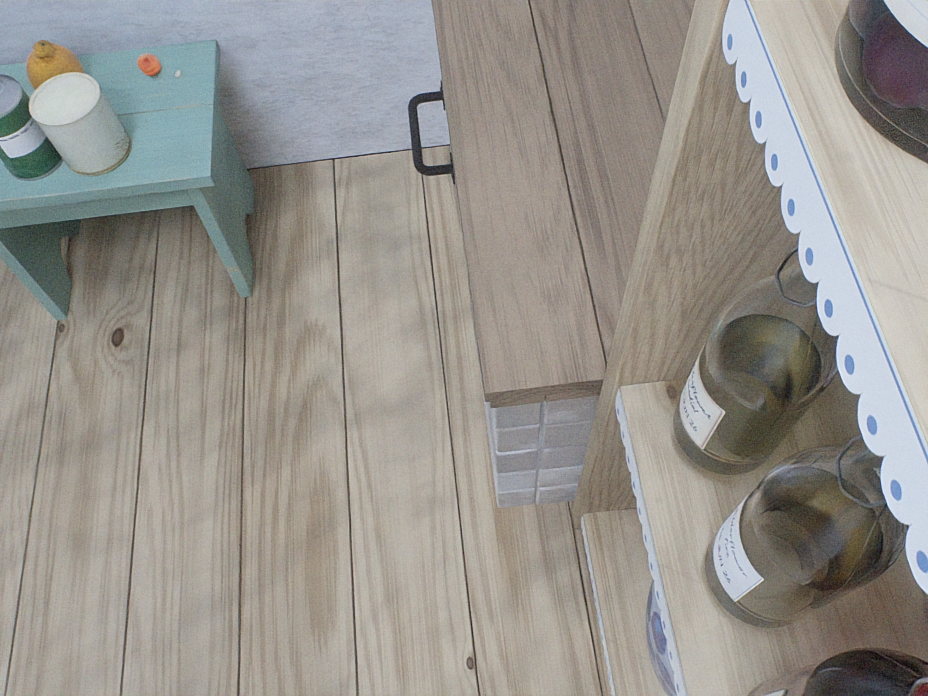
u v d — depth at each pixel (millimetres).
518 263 819
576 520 1066
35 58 1044
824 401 671
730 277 550
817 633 589
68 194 1027
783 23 316
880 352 256
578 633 1035
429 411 1188
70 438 1199
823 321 292
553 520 1104
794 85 301
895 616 591
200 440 1186
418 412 1188
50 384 1243
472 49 961
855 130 290
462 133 902
